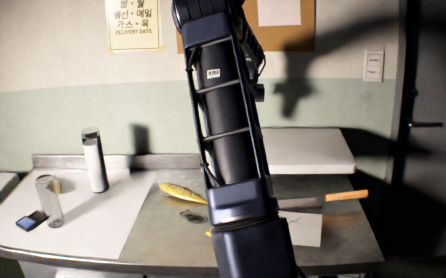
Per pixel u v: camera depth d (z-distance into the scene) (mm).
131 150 1548
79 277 1048
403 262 1818
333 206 1228
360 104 1428
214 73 613
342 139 1258
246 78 619
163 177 1462
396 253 1796
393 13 1283
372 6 1280
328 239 1067
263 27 1328
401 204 1682
